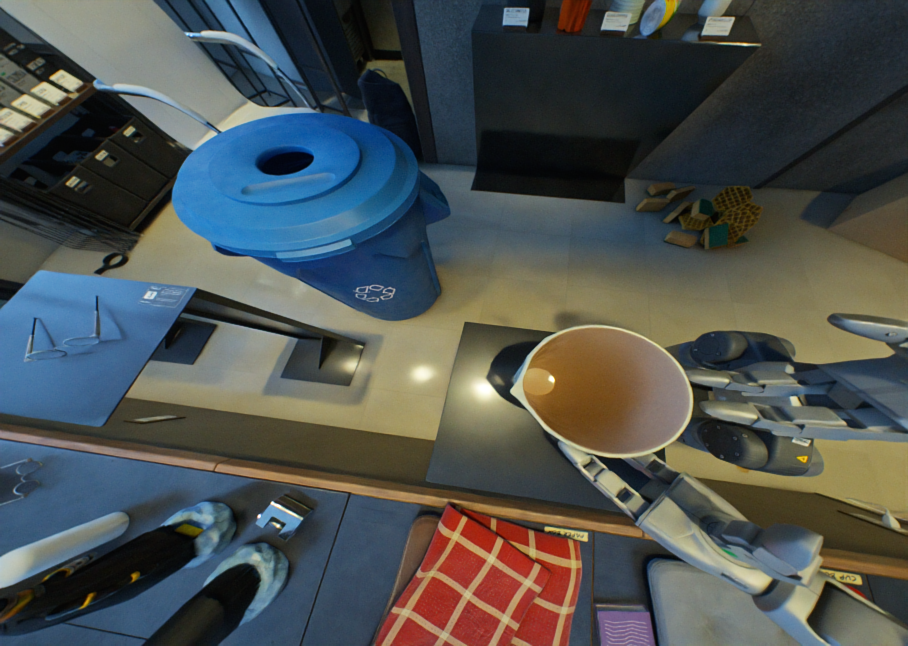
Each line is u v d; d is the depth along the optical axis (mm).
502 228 1337
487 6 849
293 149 496
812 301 1161
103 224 1287
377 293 758
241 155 475
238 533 487
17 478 525
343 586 457
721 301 1165
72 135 1181
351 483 521
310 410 999
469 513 488
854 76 919
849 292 1177
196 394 1026
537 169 1470
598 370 256
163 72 849
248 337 1117
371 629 435
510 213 1376
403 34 958
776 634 401
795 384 201
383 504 503
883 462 916
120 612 446
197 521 465
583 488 311
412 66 1055
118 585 333
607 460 322
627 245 1289
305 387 1033
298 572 465
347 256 512
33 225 1174
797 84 961
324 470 577
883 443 939
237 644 430
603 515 519
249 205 441
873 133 1106
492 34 793
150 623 440
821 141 1146
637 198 1409
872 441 942
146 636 434
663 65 827
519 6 774
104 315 405
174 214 1393
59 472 529
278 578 444
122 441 597
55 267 1267
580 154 1301
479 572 420
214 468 532
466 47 974
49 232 1278
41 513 502
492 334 388
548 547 447
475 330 390
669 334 1106
